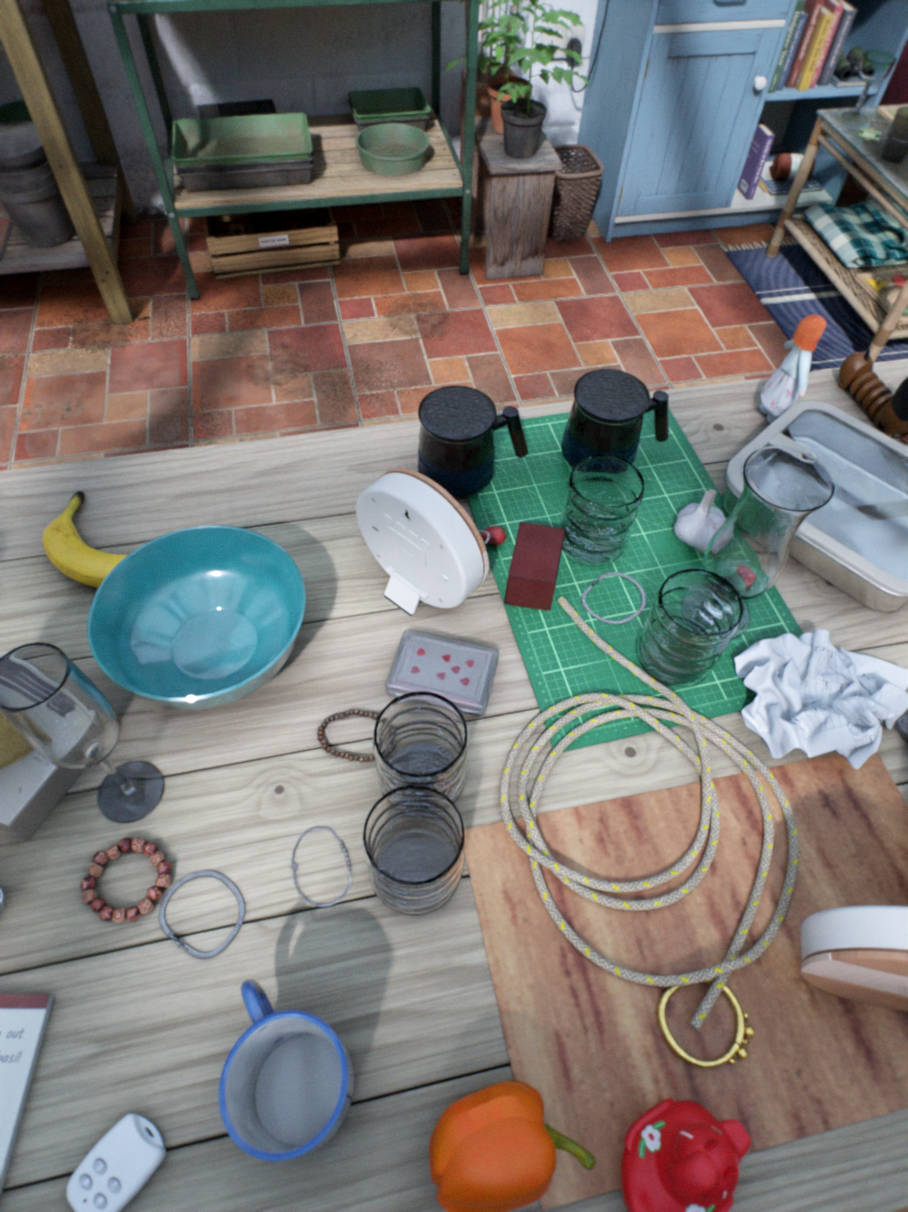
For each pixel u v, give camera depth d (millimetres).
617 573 843
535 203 2300
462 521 712
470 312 2374
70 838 665
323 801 691
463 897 647
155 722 730
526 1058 581
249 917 633
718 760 726
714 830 678
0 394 2095
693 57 2207
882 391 986
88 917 629
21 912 630
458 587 740
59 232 2134
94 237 2069
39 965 611
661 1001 599
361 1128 553
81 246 2164
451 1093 567
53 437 2007
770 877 664
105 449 1988
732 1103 568
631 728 739
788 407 952
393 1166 541
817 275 2539
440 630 800
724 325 2377
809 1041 593
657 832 683
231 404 2101
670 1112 536
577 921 638
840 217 2389
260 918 636
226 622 789
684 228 2674
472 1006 601
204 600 797
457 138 2648
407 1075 573
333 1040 504
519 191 2260
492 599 825
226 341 2256
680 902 650
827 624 820
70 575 800
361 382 2168
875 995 583
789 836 680
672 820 690
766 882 661
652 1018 599
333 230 2401
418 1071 575
